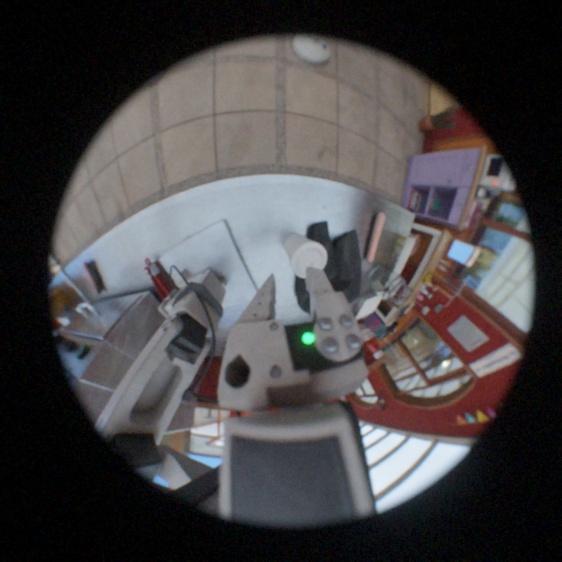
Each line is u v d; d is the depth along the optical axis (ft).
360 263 0.817
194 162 1.350
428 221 2.719
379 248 0.790
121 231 0.216
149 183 1.081
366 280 0.996
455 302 1.964
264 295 0.257
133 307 0.311
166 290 0.478
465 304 1.529
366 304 1.156
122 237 0.234
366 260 0.834
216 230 0.442
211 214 0.413
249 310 0.217
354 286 0.937
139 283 0.426
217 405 0.761
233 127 1.115
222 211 0.423
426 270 2.378
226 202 0.405
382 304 6.569
